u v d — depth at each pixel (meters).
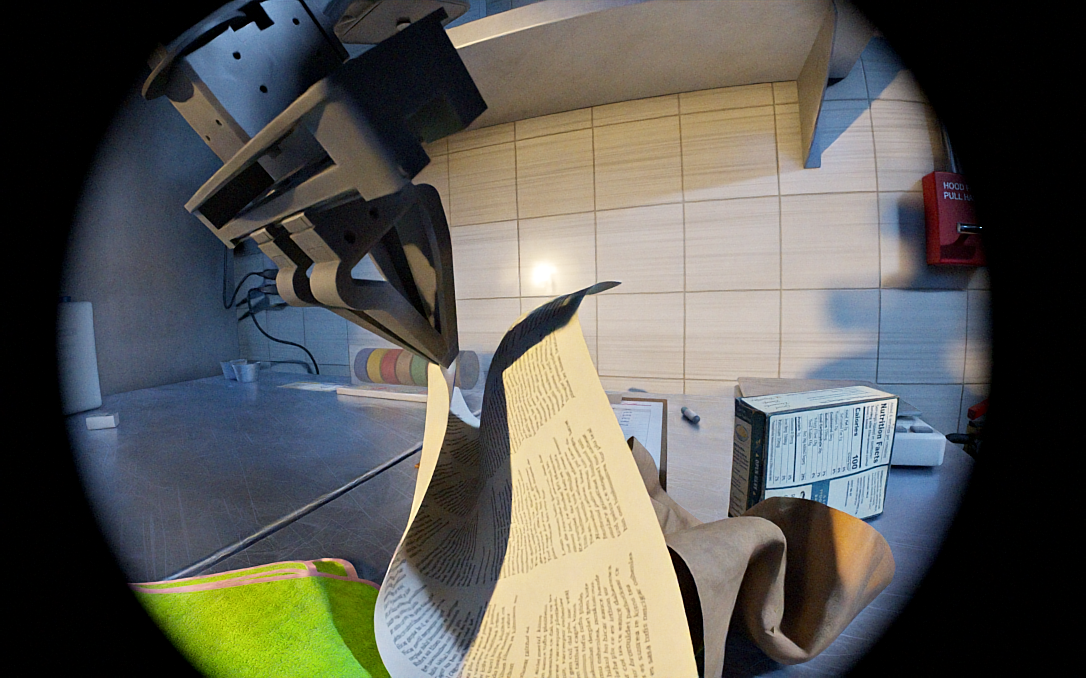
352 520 0.288
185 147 0.896
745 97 0.621
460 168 0.822
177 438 0.464
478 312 0.836
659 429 0.465
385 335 0.172
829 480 0.240
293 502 0.313
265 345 1.092
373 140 0.077
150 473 0.353
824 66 0.455
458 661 0.151
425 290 0.166
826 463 0.238
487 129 0.792
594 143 0.720
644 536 0.118
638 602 0.113
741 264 0.651
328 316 0.991
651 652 0.103
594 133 0.718
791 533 0.193
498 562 0.180
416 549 0.213
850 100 0.562
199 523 0.271
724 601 0.121
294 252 0.142
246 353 1.129
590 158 0.725
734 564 0.128
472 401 0.640
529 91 0.652
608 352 0.745
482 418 0.221
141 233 0.815
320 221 0.115
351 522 0.285
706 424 0.487
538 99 0.681
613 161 0.711
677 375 0.704
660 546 0.113
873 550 0.136
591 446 0.143
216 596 0.170
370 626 0.173
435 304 0.167
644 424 0.486
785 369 0.639
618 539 0.126
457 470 0.298
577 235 0.746
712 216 0.660
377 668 0.148
